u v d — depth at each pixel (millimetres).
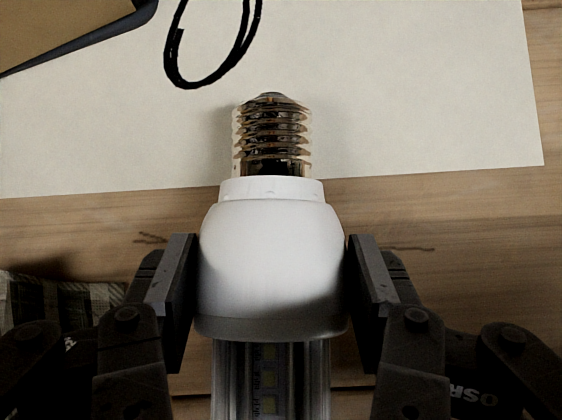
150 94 178
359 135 173
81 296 166
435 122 173
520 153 170
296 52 179
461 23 178
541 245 166
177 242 132
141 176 174
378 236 169
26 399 93
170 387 163
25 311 152
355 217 170
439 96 174
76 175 174
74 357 96
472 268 166
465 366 95
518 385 86
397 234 168
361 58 177
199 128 176
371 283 114
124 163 175
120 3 171
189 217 172
